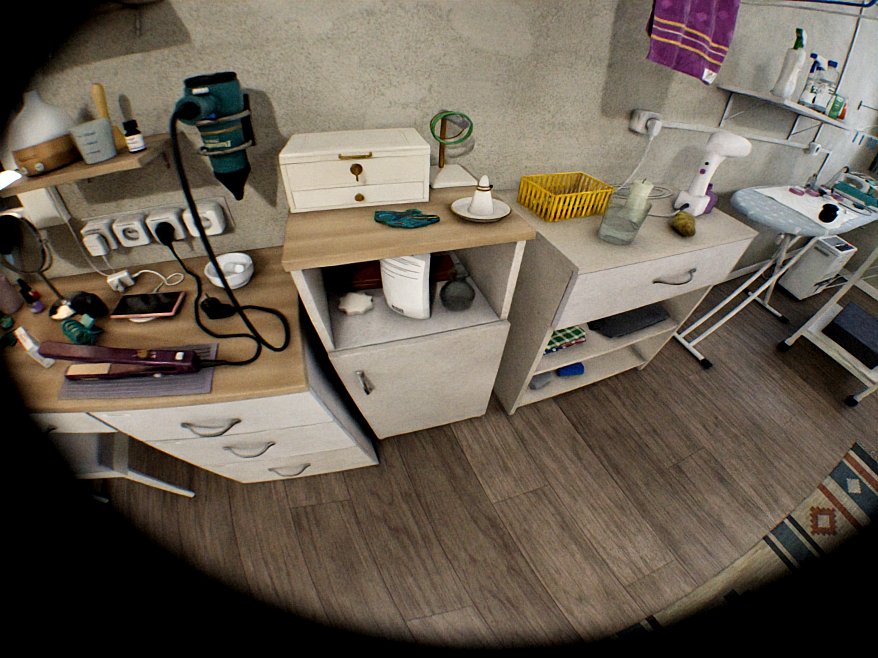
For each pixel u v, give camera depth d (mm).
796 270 1863
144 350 365
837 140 1487
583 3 602
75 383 313
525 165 865
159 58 383
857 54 1044
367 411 764
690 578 548
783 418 1098
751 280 1413
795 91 1055
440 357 696
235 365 444
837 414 1079
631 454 996
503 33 606
